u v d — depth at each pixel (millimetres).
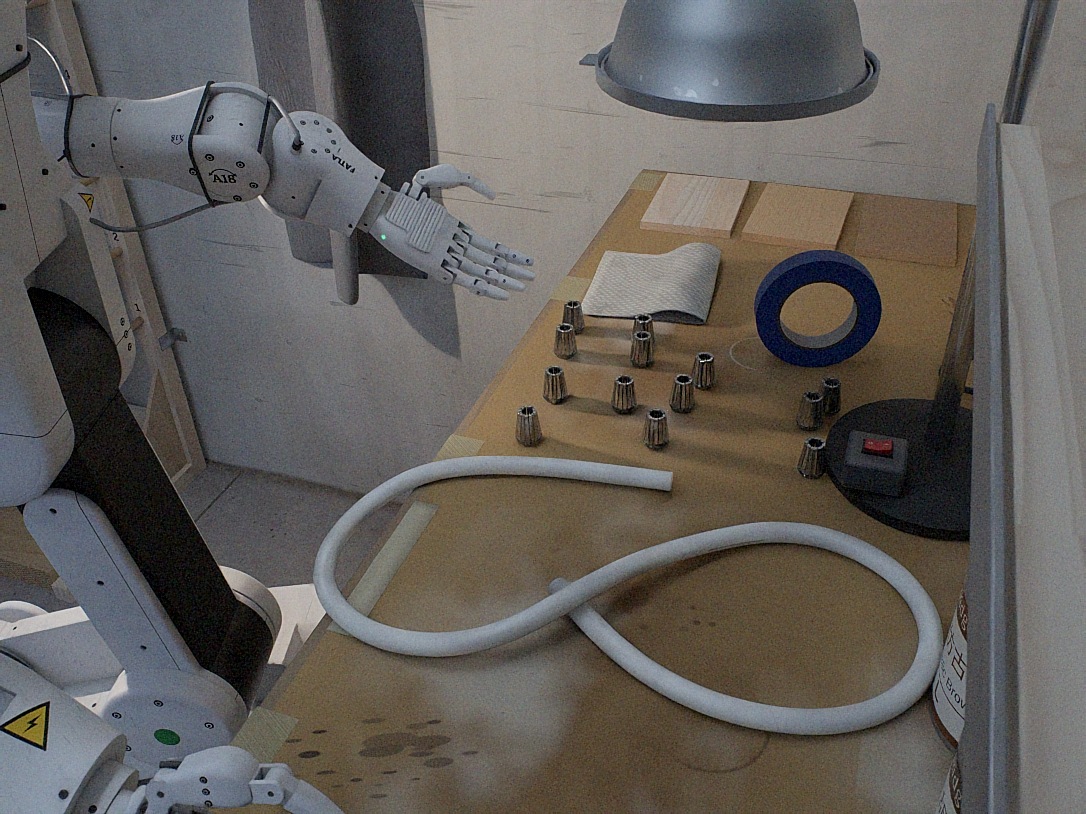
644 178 1462
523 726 686
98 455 962
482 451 942
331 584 784
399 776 657
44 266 937
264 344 2049
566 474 893
